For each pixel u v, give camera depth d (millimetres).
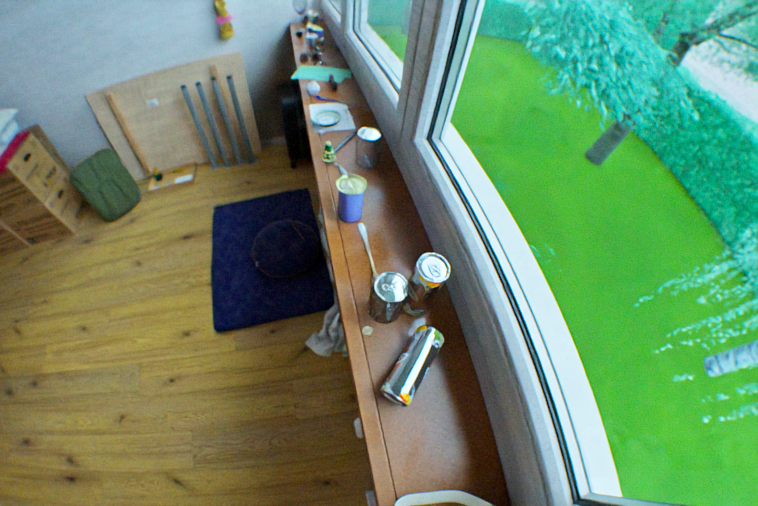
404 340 506
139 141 1797
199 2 1155
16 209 1428
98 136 1685
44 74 1132
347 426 1305
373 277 553
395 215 636
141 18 1119
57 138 1549
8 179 1211
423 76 426
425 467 410
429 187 511
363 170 703
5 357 1332
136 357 1410
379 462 414
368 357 492
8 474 1005
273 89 1802
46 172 1481
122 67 1332
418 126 511
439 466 411
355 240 601
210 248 1745
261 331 1508
